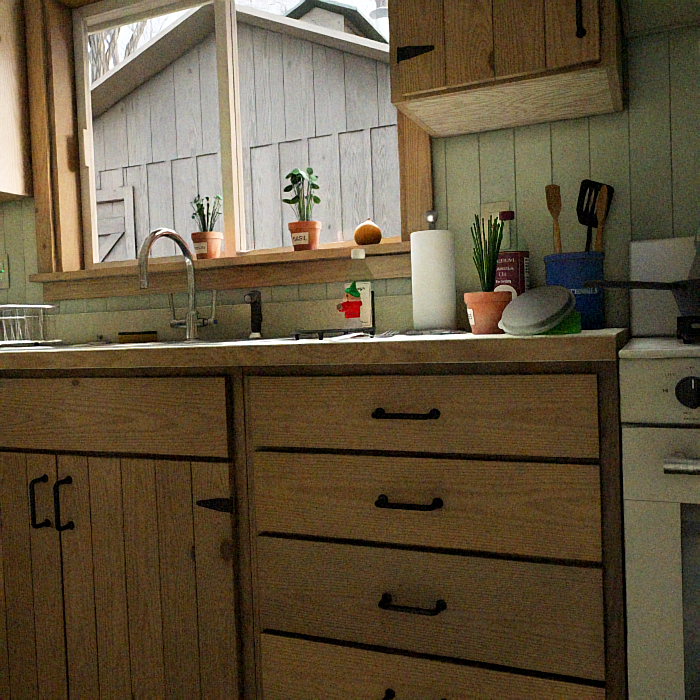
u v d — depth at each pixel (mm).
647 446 948
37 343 2028
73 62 2317
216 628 1334
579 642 1068
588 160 1608
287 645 1273
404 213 1788
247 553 1323
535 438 1080
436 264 1581
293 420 1248
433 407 1143
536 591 1090
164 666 1391
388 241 1942
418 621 1170
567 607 1072
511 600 1106
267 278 1937
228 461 1325
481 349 1081
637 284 1017
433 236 1579
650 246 1470
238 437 1319
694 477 926
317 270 1875
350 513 1211
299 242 1875
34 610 1524
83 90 2309
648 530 952
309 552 1247
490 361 1078
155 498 1379
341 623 1228
